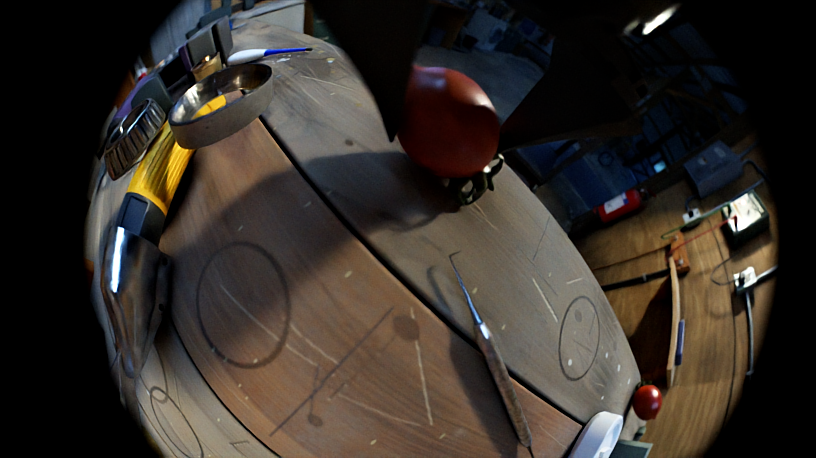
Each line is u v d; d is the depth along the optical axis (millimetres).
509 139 98
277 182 95
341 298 90
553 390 111
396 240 110
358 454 62
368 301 94
